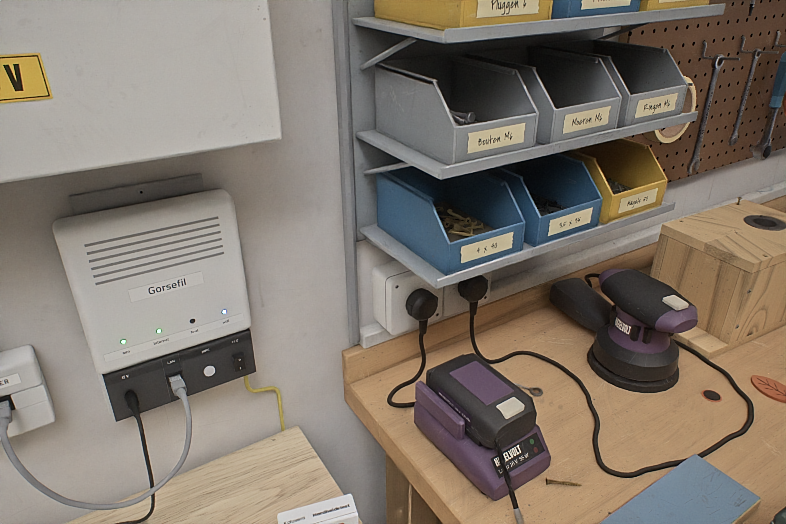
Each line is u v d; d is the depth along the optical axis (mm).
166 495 703
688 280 911
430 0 530
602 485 667
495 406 638
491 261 638
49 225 551
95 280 552
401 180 662
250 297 698
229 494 703
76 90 422
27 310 571
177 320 613
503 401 645
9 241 539
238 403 752
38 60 403
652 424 752
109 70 428
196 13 443
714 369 850
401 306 770
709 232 901
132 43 429
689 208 1155
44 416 589
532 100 596
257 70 484
